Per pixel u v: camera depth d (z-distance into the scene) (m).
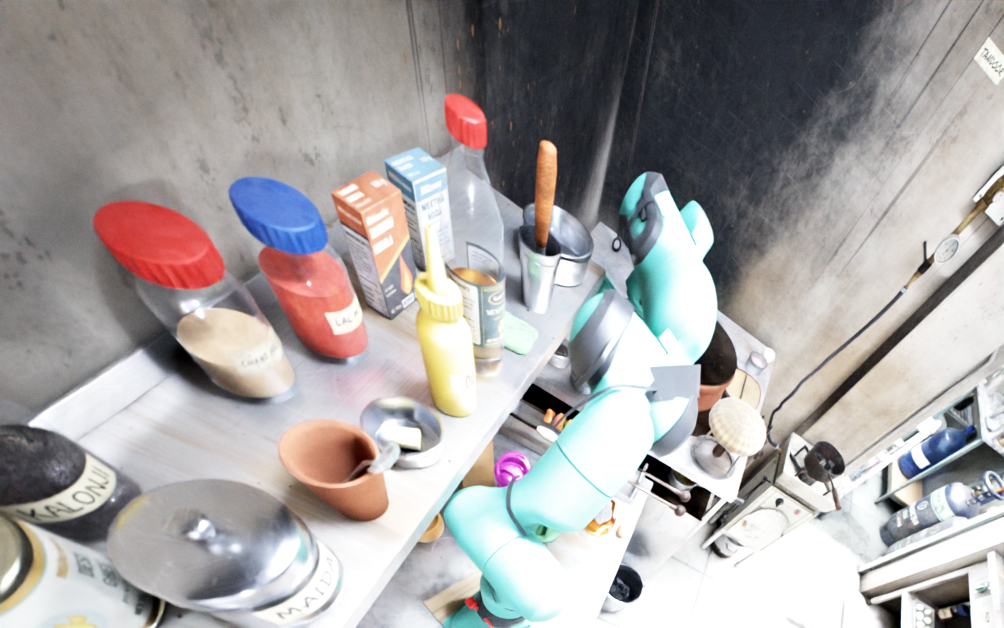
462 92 0.555
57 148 0.263
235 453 0.378
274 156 0.380
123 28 0.266
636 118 1.015
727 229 1.213
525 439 1.000
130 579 0.248
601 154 1.102
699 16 0.896
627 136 1.105
